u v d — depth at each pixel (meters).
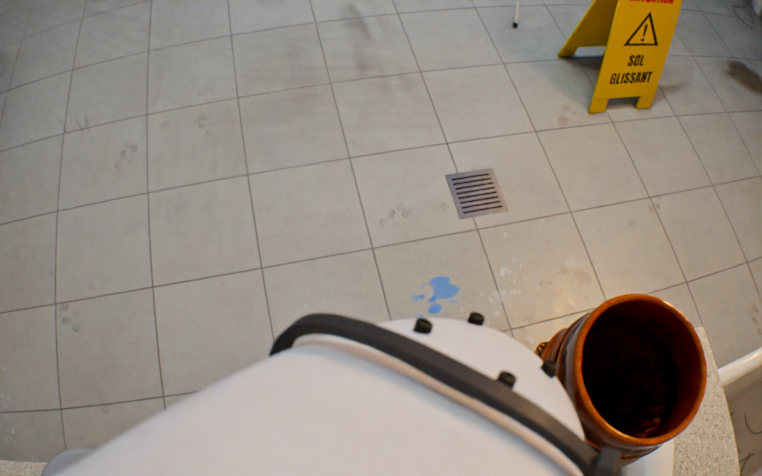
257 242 1.595
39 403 1.326
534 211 1.694
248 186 1.675
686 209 1.740
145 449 0.069
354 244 1.609
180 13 2.015
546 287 1.582
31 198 1.613
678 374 0.336
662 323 0.338
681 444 0.501
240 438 0.074
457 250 1.619
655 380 0.371
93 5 2.042
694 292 1.600
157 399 1.371
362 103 1.844
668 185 1.779
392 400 0.095
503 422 0.100
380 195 1.687
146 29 1.971
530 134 1.830
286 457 0.072
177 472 0.064
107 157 1.697
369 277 1.566
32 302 1.458
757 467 0.795
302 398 0.089
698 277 1.625
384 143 1.774
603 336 0.392
